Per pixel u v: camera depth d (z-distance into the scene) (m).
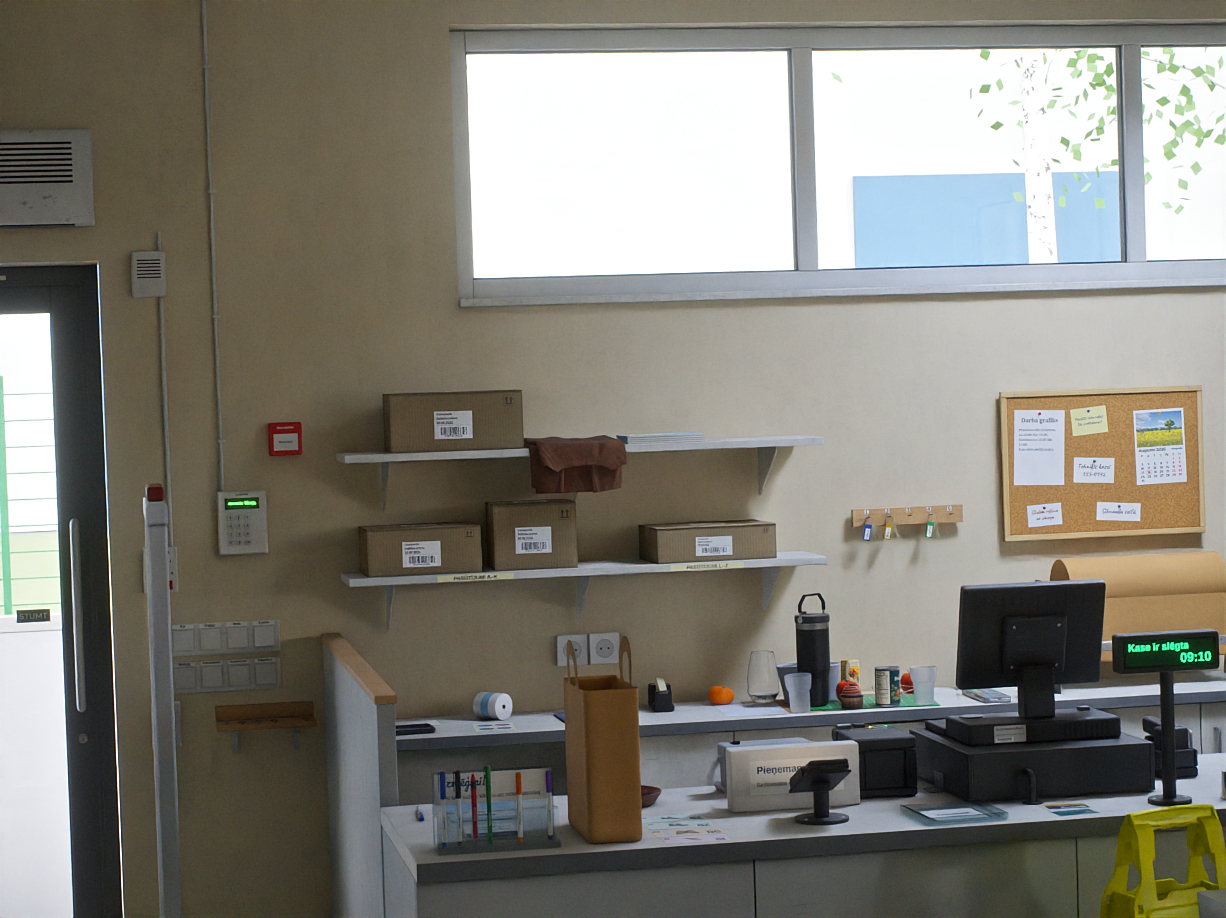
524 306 7.135
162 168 6.942
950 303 7.365
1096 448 7.430
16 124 6.867
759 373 7.265
